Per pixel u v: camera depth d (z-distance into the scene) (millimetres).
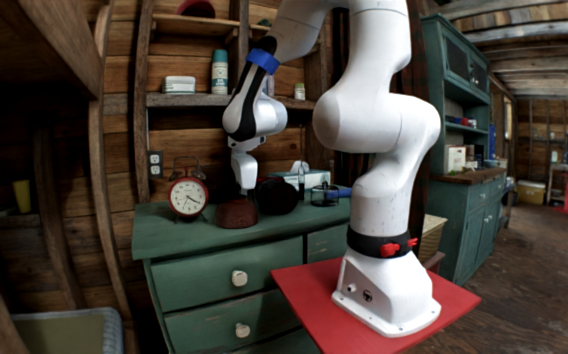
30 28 163
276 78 1222
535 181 3832
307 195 946
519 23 1406
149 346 1006
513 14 1417
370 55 367
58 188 759
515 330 944
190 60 992
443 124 1343
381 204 404
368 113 366
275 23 515
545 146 3559
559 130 3223
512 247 1992
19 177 652
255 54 516
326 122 378
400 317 351
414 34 769
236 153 796
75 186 800
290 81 1266
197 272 518
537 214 2844
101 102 677
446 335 1100
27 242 681
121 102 867
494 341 931
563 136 3158
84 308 785
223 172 853
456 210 1317
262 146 1231
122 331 686
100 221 681
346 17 1035
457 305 381
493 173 1502
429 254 1260
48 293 732
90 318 618
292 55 536
